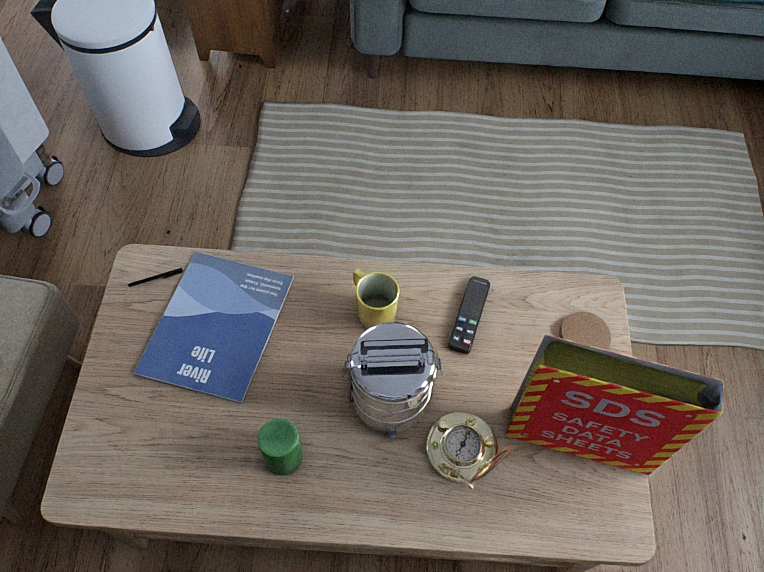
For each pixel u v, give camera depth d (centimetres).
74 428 129.3
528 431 126.1
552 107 232.9
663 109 233.9
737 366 187.3
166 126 213.1
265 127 223.1
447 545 121.0
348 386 135.0
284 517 122.5
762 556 162.6
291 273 147.4
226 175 214.2
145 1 188.3
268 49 231.1
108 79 191.6
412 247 202.4
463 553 121.4
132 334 139.2
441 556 148.5
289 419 131.4
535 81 238.7
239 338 138.8
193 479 125.3
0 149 168.0
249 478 125.7
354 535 121.4
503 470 127.8
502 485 126.5
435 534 121.9
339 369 136.7
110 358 136.5
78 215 205.0
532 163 219.7
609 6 202.7
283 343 139.2
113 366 135.7
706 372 186.1
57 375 158.9
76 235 201.5
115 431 129.3
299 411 132.2
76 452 127.1
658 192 215.4
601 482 127.3
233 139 221.5
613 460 126.6
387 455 128.5
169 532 120.8
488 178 216.2
